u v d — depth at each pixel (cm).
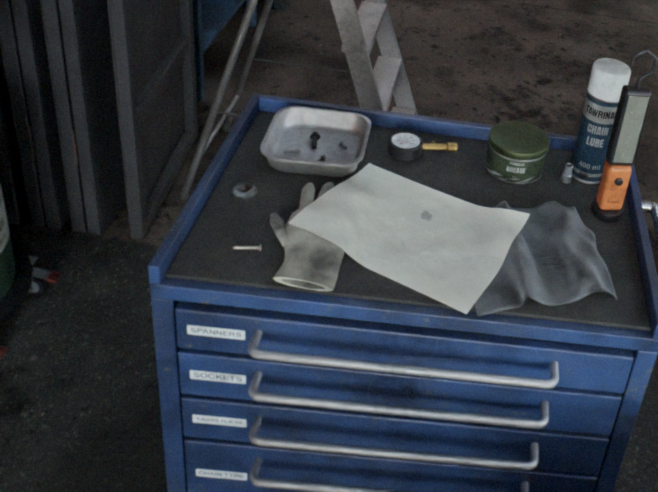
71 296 209.9
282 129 136.8
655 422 205.4
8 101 213.1
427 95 329.4
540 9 426.7
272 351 104.5
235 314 106.2
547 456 120.5
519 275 113.1
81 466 171.0
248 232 114.5
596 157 136.2
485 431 117.6
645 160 313.5
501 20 406.2
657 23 436.4
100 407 183.7
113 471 171.2
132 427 180.7
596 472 122.4
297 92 315.1
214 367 110.5
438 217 124.2
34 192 221.6
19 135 212.8
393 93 277.9
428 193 129.1
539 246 122.0
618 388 113.7
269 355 104.0
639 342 110.3
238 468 120.7
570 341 110.0
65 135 213.0
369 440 118.1
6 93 211.7
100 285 214.7
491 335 110.4
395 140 136.5
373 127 143.2
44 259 219.4
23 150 215.0
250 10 224.8
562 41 396.3
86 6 201.5
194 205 113.9
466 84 342.8
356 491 117.5
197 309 105.9
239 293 105.1
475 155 140.8
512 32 395.9
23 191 226.7
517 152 132.2
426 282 111.6
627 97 120.6
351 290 108.0
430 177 133.1
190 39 256.3
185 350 109.6
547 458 120.7
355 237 116.2
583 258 118.4
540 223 127.0
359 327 107.8
